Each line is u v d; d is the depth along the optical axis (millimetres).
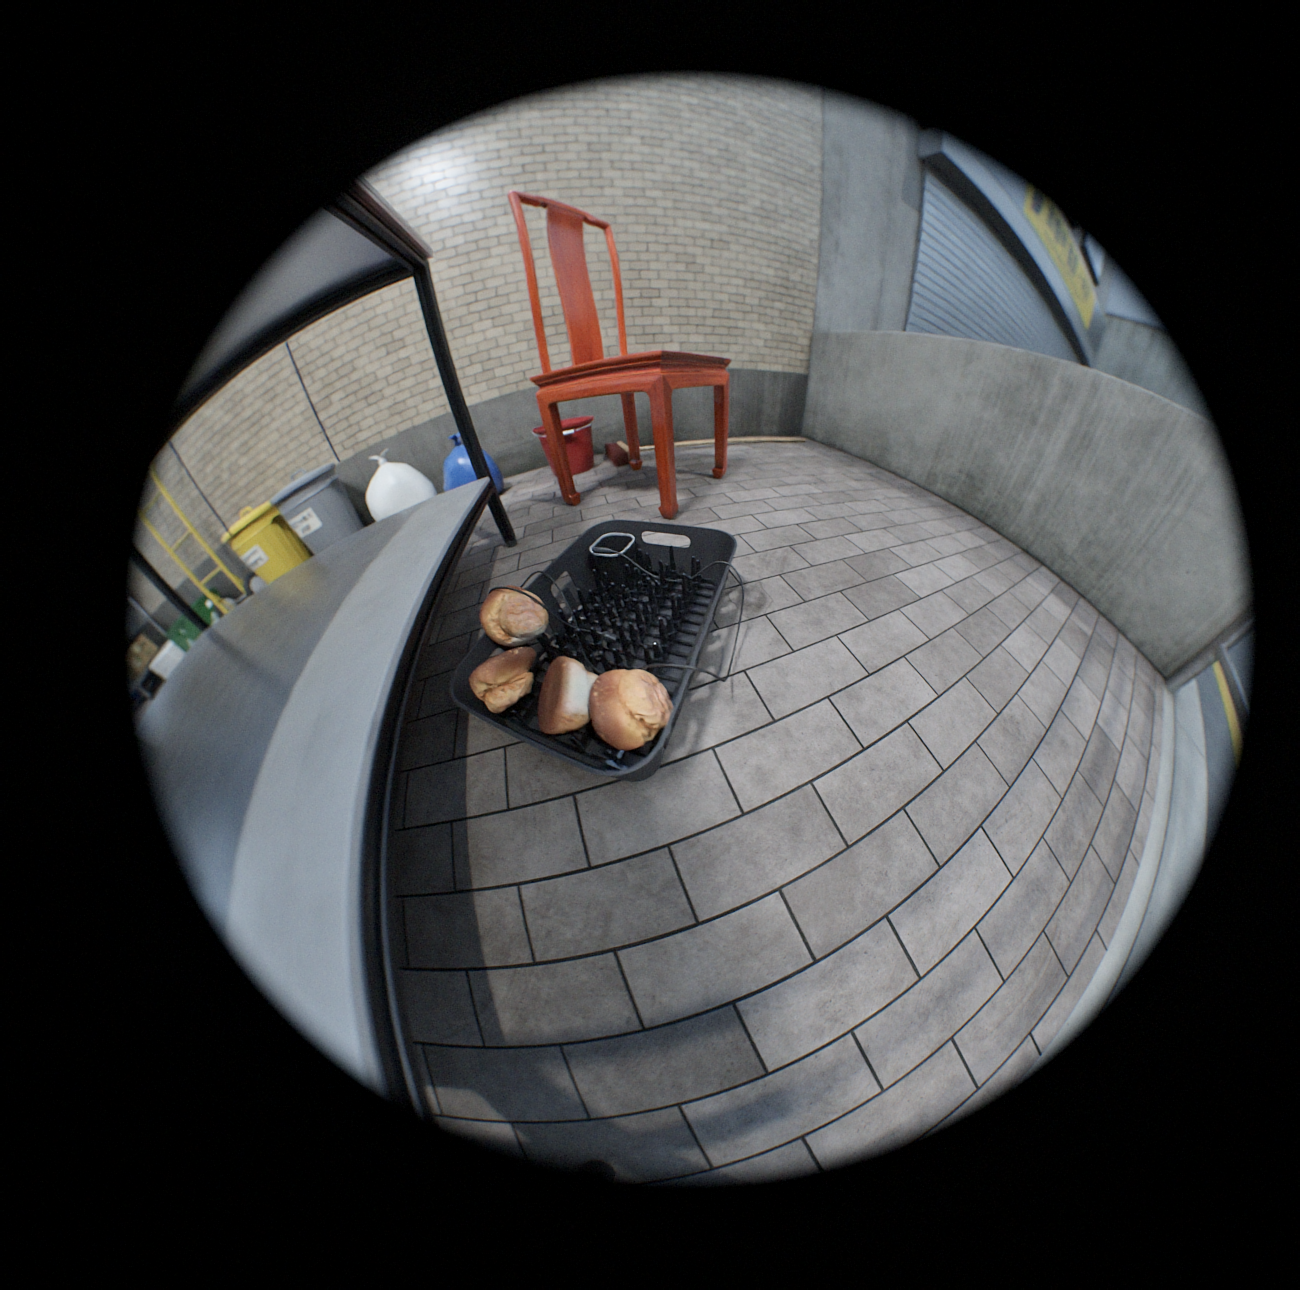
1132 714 278
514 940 203
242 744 116
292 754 127
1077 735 296
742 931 223
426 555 343
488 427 1145
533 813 314
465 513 455
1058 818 220
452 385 431
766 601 576
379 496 838
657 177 476
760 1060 117
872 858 261
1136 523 333
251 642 234
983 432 753
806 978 178
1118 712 294
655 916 237
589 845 292
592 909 240
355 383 658
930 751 343
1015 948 130
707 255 839
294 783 111
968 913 184
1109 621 490
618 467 1266
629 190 508
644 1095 89
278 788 104
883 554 699
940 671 437
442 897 220
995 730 345
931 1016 112
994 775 297
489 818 303
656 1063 118
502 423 1164
